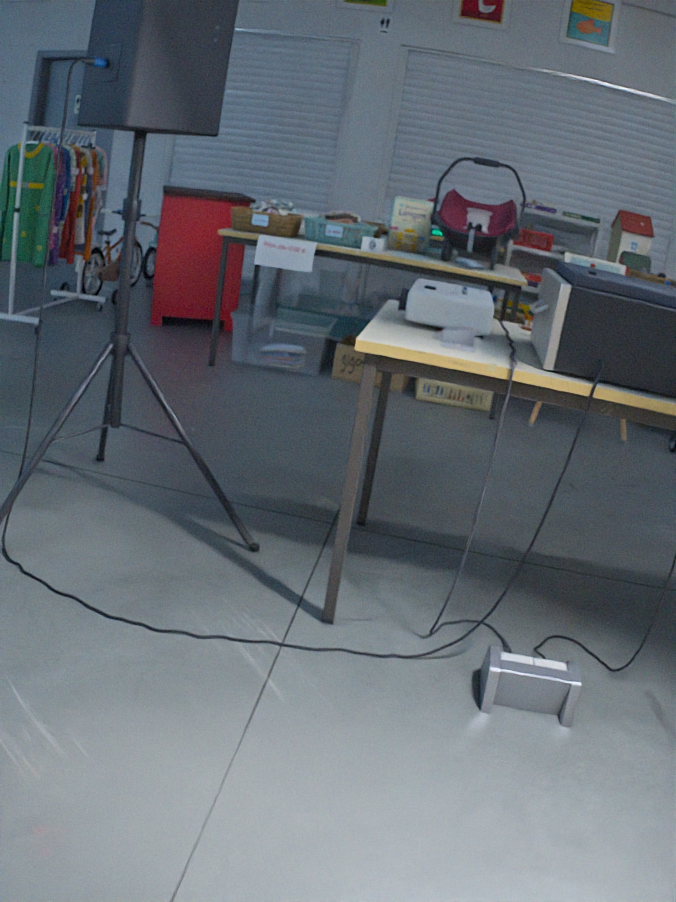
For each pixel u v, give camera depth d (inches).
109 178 284.17
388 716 64.48
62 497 93.98
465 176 264.79
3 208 161.55
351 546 94.03
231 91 266.97
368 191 271.04
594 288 63.81
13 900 39.89
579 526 110.38
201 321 204.68
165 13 65.63
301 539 93.78
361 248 149.61
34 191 159.41
